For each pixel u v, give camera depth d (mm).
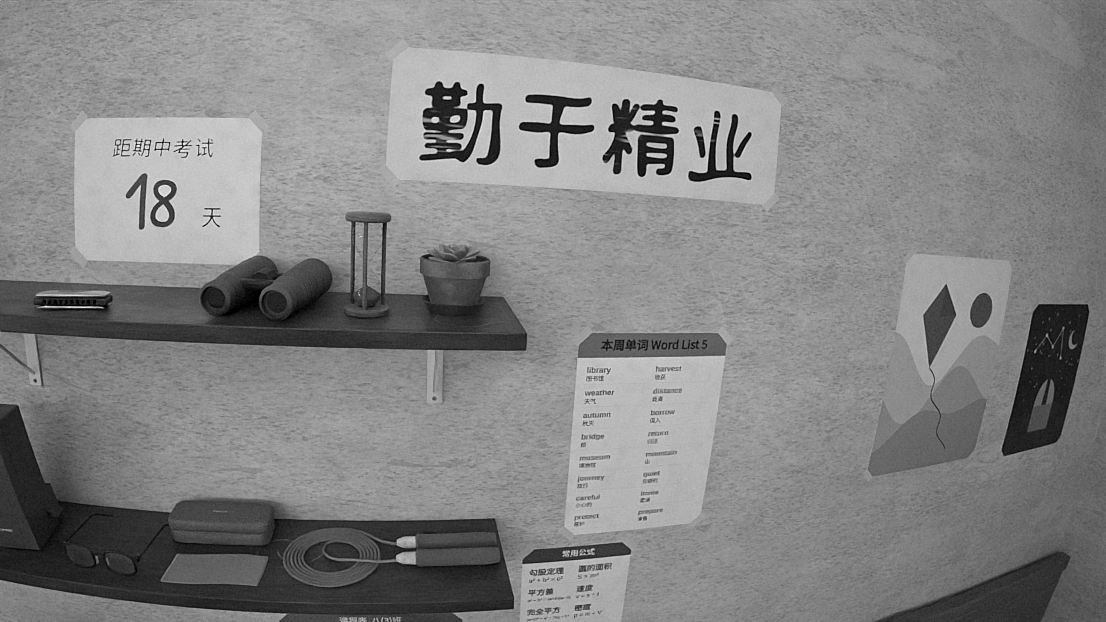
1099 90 1156
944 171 1051
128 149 715
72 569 614
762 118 935
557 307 908
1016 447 1265
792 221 981
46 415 736
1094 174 1190
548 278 896
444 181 835
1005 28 1042
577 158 875
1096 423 1375
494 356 897
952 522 1248
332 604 684
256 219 779
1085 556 1348
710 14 885
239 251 780
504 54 824
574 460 958
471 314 749
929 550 1244
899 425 1129
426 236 843
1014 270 1151
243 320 629
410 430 885
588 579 1009
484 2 804
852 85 968
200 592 648
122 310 611
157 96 714
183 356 783
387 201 821
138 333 576
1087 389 1325
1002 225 1118
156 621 830
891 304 1067
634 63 871
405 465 893
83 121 689
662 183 912
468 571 792
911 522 1203
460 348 668
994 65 1047
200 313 638
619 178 895
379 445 878
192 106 730
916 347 1103
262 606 662
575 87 856
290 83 760
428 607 716
